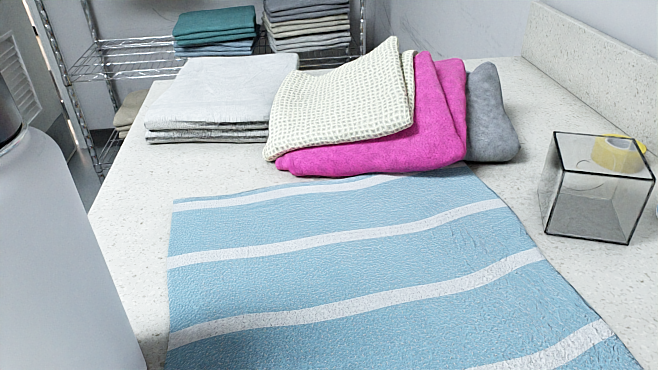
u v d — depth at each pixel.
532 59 0.856
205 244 0.470
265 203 0.523
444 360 0.355
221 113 0.622
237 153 0.624
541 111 0.702
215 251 0.462
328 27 1.929
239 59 0.790
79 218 0.262
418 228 0.482
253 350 0.367
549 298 0.400
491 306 0.396
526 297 0.403
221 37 1.891
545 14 0.802
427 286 0.416
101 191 0.560
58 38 2.186
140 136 0.671
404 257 0.448
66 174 0.253
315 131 0.557
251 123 0.629
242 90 0.673
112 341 0.297
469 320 0.385
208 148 0.638
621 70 0.635
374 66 0.599
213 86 0.693
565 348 0.361
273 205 0.520
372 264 0.441
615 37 0.667
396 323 0.384
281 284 0.423
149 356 0.369
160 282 0.435
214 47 1.929
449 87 0.587
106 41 2.166
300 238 0.474
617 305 0.398
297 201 0.525
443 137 0.534
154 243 0.480
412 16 1.650
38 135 0.248
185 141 0.649
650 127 0.593
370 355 0.360
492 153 0.568
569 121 0.673
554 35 0.781
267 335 0.378
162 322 0.396
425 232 0.477
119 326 0.306
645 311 0.392
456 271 0.431
